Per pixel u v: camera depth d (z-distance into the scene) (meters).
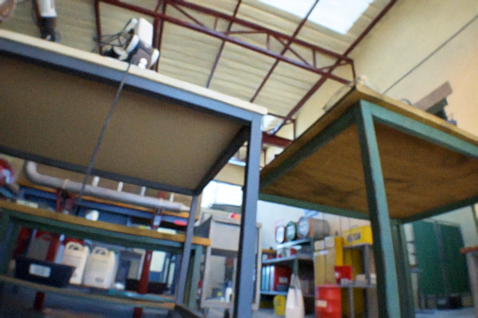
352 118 0.668
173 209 1.838
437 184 1.089
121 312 2.162
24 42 0.610
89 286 1.792
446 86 2.914
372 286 2.923
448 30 3.006
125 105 0.832
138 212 2.138
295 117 6.764
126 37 1.071
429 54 3.246
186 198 2.301
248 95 6.077
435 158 0.891
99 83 0.744
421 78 3.312
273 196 1.351
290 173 1.096
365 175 0.578
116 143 1.071
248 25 4.263
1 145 1.195
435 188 1.129
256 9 4.171
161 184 1.446
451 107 2.816
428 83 3.189
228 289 2.308
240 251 0.630
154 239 1.421
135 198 1.770
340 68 5.270
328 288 2.787
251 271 0.607
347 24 4.311
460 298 4.808
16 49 0.601
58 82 0.748
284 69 5.318
